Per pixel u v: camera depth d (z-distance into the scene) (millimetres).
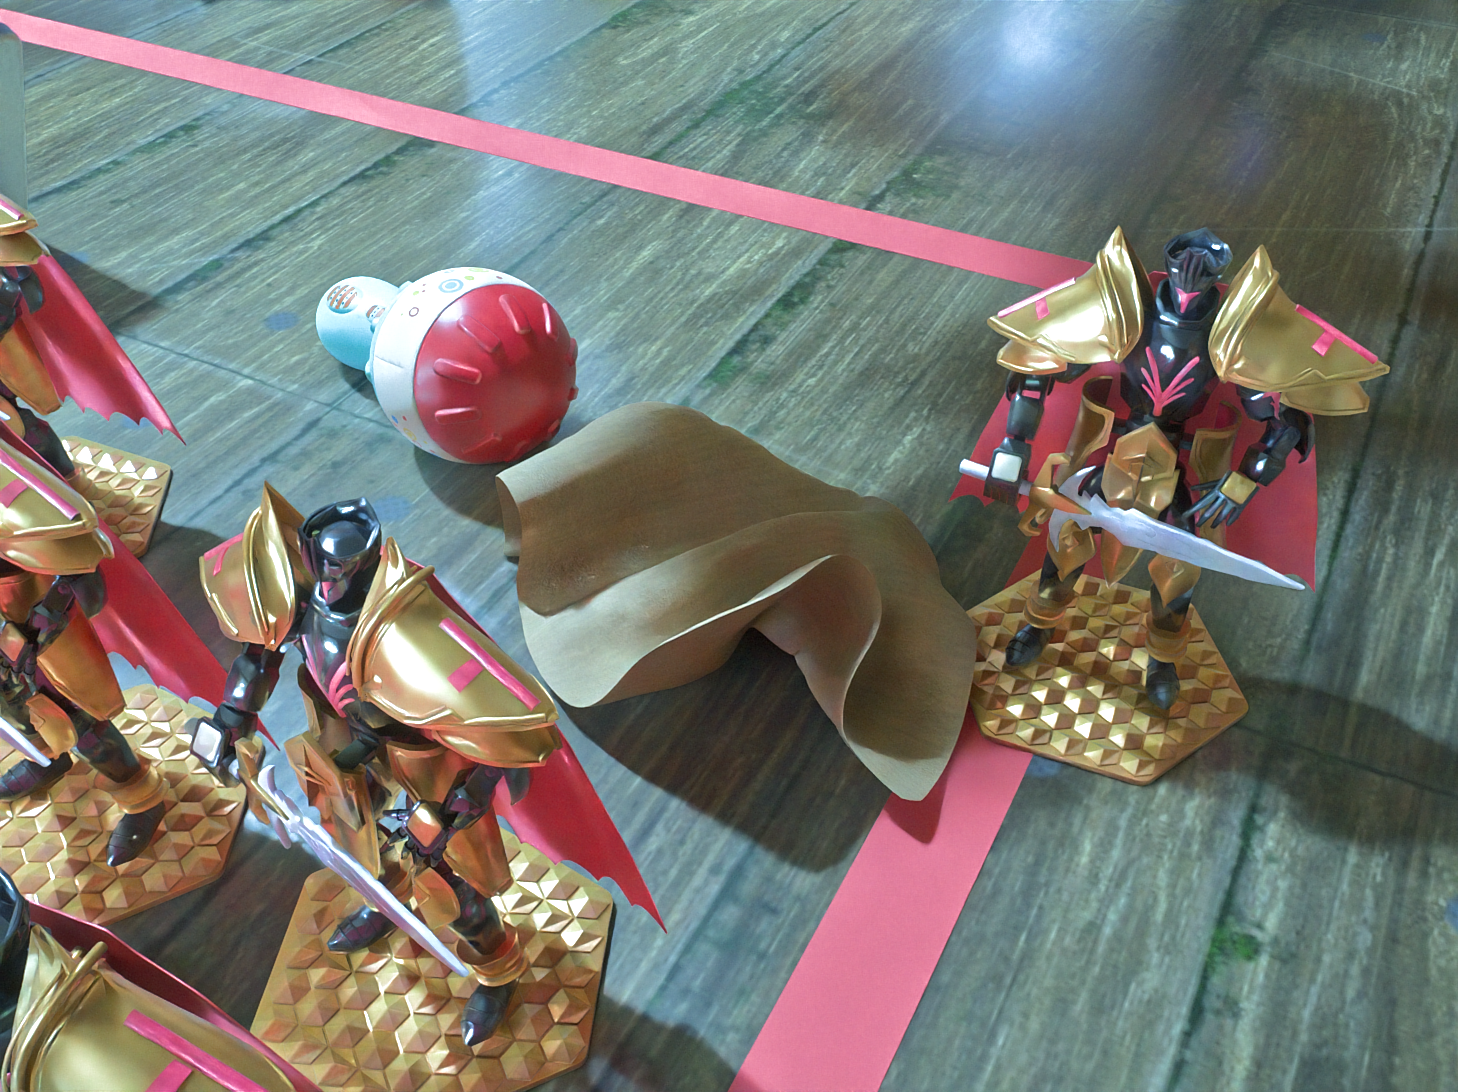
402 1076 319
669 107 736
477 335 451
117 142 704
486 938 314
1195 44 803
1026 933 353
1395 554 463
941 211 647
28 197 658
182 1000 217
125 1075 187
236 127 717
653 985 342
